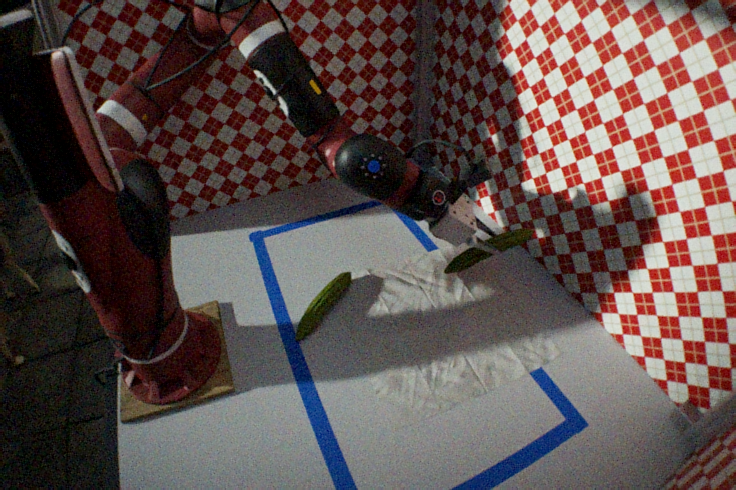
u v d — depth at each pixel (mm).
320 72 922
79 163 354
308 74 631
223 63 807
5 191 2953
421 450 519
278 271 831
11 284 1930
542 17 599
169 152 877
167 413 562
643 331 576
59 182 353
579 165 638
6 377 1404
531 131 732
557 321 692
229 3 555
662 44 410
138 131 601
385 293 772
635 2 422
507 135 807
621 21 457
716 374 435
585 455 482
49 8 533
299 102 636
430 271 817
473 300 746
